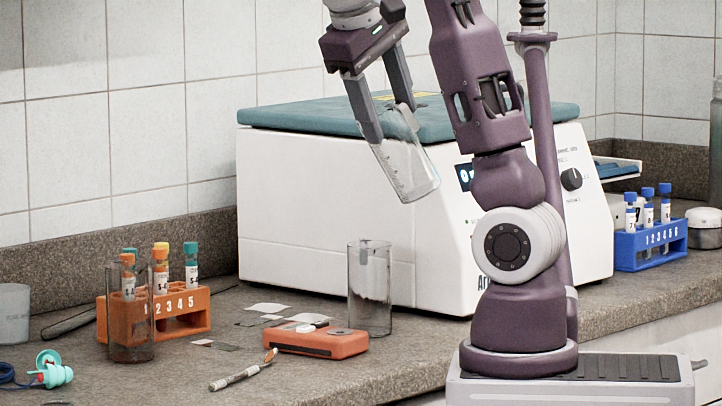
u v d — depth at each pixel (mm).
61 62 2870
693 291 3041
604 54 3878
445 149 2808
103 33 2923
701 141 3808
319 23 3266
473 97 2171
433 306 2812
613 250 3305
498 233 2176
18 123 2822
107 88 2941
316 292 2996
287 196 2963
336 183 2898
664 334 3039
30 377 2507
